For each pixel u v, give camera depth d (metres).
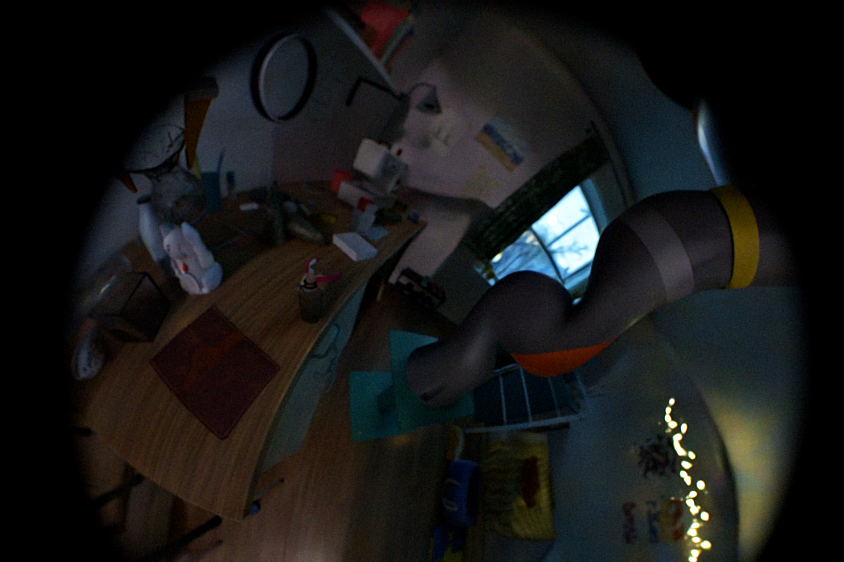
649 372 0.939
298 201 0.274
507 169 0.588
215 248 0.111
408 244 1.117
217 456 0.078
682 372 0.604
